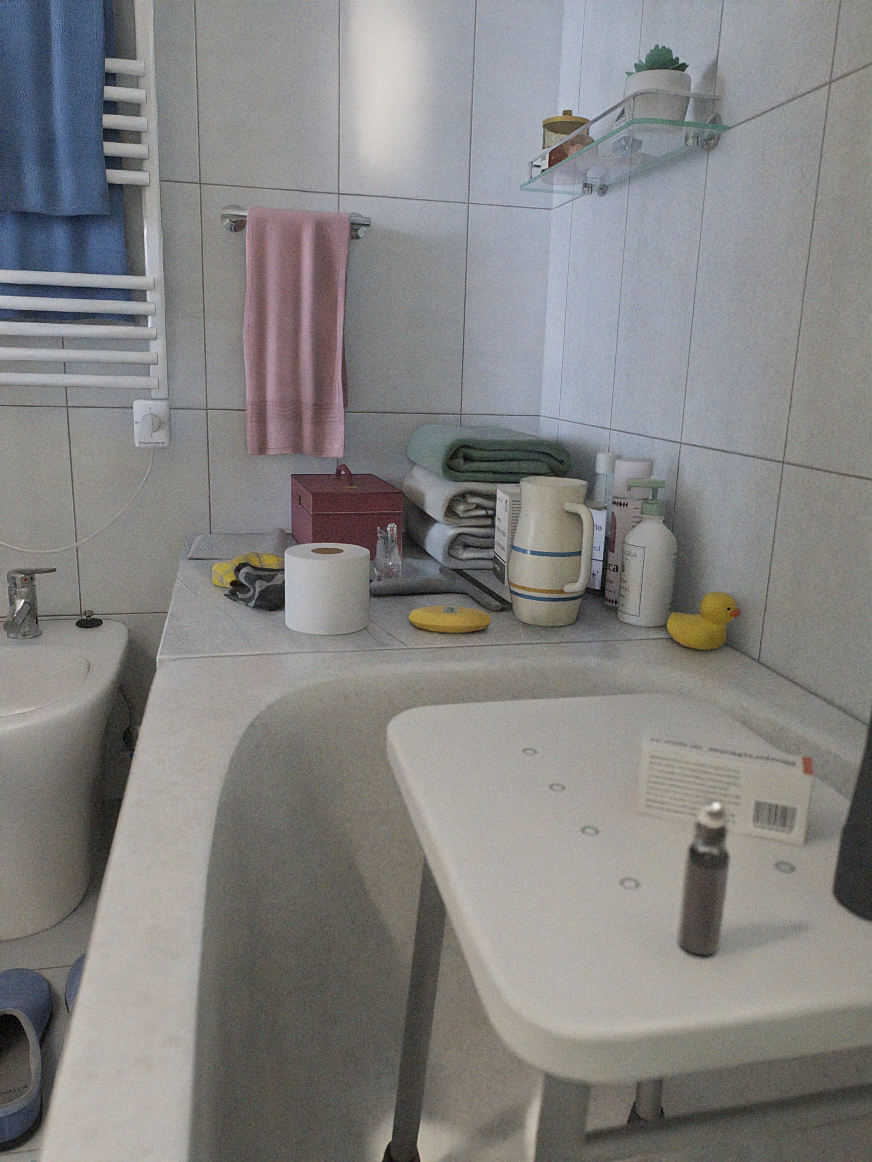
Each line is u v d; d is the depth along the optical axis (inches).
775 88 40.75
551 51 66.28
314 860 38.61
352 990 38.98
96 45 55.99
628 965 17.36
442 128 65.91
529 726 28.71
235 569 51.89
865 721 35.87
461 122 66.10
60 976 52.06
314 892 38.52
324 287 63.73
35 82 55.76
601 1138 18.74
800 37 38.91
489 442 58.26
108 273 60.76
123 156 58.60
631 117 43.99
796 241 39.51
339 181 65.24
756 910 19.27
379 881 40.29
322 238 62.91
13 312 59.91
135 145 58.41
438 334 69.47
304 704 37.90
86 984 19.45
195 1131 16.60
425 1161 34.02
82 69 56.12
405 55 64.17
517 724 28.84
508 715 29.55
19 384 60.38
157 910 22.11
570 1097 17.95
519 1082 37.66
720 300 45.73
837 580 37.34
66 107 56.30
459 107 65.82
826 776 33.42
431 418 70.94
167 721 33.51
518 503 54.50
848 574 36.67
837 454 37.16
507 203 68.23
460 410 71.30
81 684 54.41
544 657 42.31
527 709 30.12
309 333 63.81
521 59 65.96
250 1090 29.52
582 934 18.26
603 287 59.97
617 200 57.50
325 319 64.33
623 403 57.33
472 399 71.29
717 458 46.37
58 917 56.61
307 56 62.81
